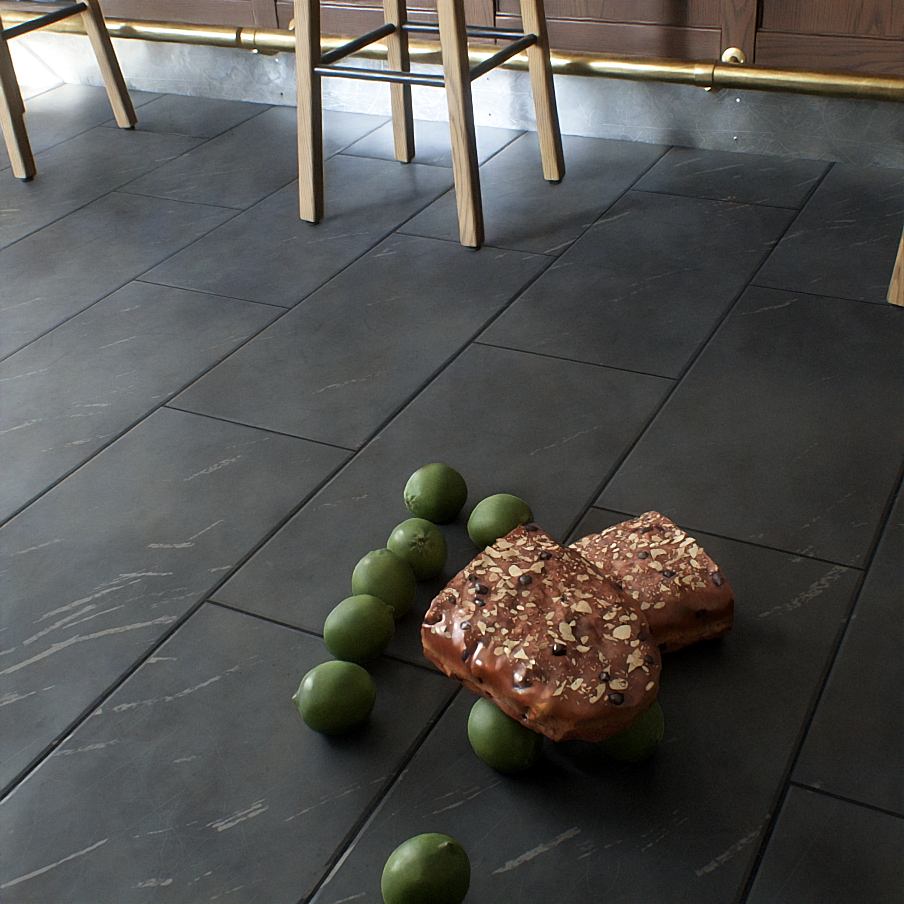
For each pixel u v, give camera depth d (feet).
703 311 5.701
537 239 6.511
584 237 6.496
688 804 3.295
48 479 4.830
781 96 7.130
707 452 4.713
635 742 3.321
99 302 6.179
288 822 3.326
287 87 8.669
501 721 3.321
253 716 3.670
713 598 3.683
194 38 8.045
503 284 6.069
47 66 9.596
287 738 3.586
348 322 5.823
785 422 4.858
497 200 7.007
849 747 3.429
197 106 8.875
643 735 3.323
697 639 3.723
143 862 3.243
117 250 6.726
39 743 3.629
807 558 4.143
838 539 4.215
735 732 3.501
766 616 3.907
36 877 3.223
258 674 3.822
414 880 2.910
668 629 3.669
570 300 5.880
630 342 5.491
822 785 3.322
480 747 3.351
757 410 4.945
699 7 7.056
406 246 6.535
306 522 4.486
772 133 7.265
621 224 6.612
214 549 4.380
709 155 7.408
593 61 6.889
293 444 4.939
